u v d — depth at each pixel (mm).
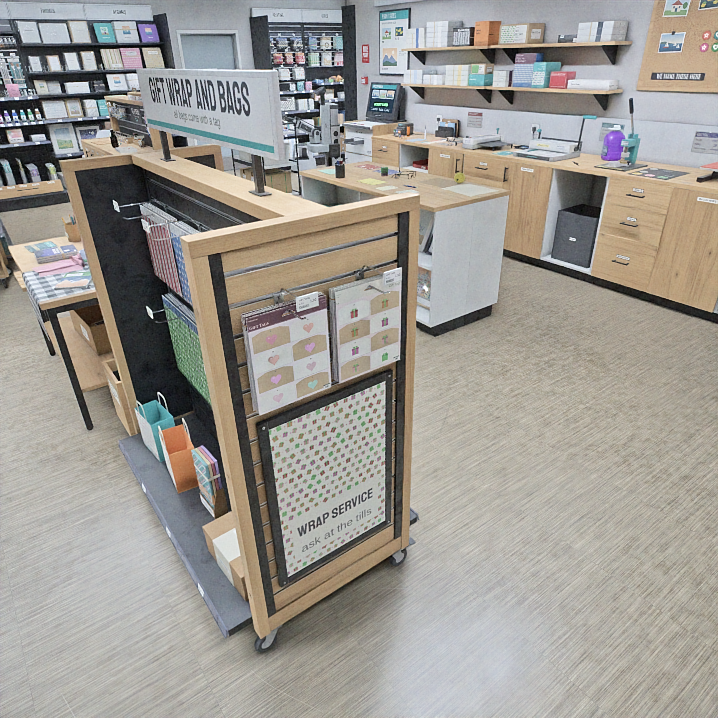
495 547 2143
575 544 2148
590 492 2397
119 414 2745
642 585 1977
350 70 7218
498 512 2305
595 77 4556
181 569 2084
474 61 5477
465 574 2036
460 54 5588
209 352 1199
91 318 3444
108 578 2055
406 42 5829
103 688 1696
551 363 3389
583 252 4512
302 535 1628
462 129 5849
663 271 3950
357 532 1791
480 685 1678
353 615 1897
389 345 1491
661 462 2560
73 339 3288
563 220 4570
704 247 3678
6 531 2273
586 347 3561
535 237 4758
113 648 1810
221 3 8199
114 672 1739
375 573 2049
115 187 2100
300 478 1526
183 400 2649
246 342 1228
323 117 6846
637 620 1857
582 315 3989
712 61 3842
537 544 2152
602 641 1794
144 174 2129
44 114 7172
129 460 2399
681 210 3723
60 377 3371
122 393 2524
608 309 4071
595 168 4215
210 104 1490
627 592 1953
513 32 4784
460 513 2305
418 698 1649
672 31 3978
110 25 7289
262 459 1413
